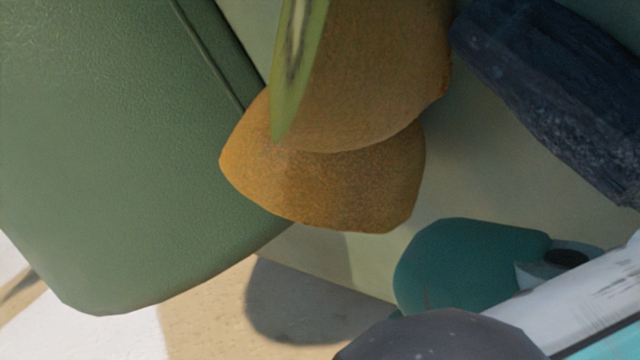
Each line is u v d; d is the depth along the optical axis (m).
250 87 0.307
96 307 0.358
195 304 0.578
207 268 0.328
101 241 0.327
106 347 0.600
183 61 0.295
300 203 0.227
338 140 0.191
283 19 0.215
